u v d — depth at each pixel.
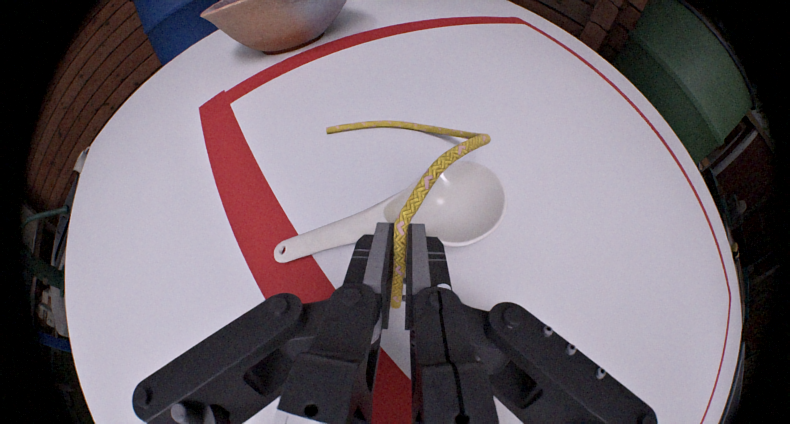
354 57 0.207
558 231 0.140
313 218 0.133
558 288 0.125
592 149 0.180
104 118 0.605
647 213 0.158
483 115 0.178
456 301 0.057
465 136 0.140
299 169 0.146
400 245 0.089
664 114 0.349
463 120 0.173
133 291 0.099
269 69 0.199
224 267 0.117
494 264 0.129
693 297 0.122
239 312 0.108
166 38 0.440
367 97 0.178
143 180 0.138
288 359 0.055
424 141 0.161
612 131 0.204
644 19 0.234
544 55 0.265
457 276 0.125
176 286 0.108
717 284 0.129
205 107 0.175
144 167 0.144
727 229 0.527
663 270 0.134
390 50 0.216
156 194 0.133
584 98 0.224
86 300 0.075
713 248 0.158
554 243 0.137
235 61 0.216
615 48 0.622
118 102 0.670
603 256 0.135
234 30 0.142
